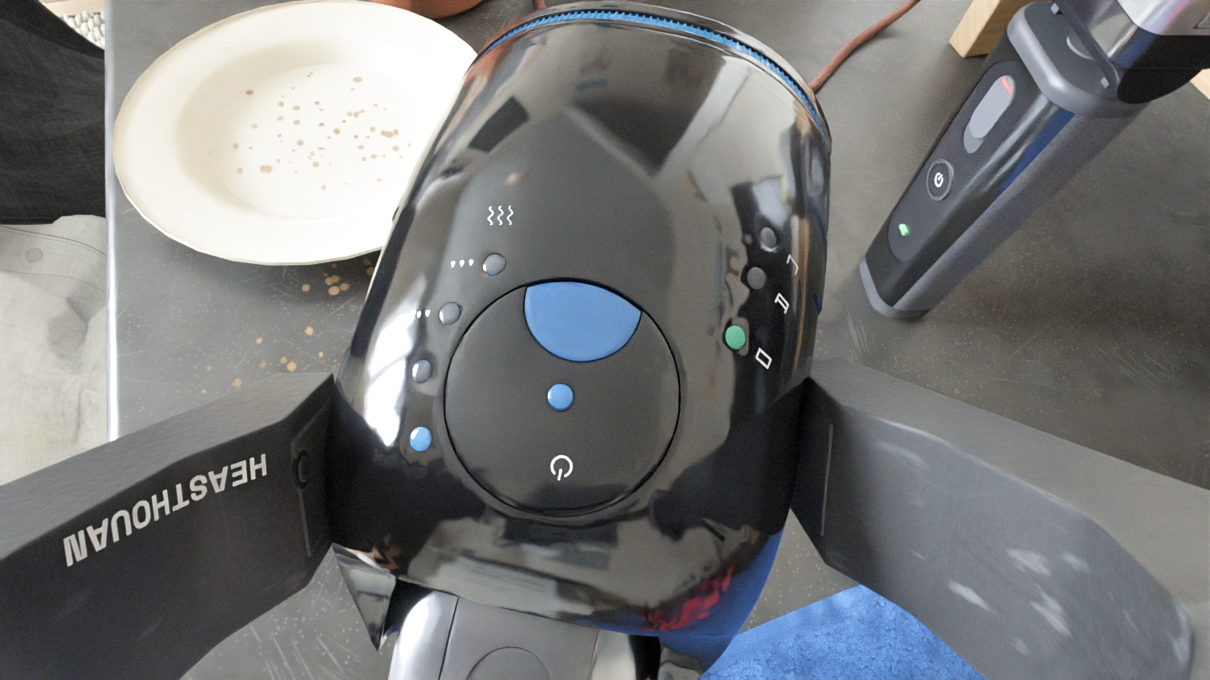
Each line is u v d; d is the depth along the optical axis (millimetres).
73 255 555
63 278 550
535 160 92
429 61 337
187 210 279
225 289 280
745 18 401
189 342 266
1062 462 74
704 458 85
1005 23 385
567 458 82
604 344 85
